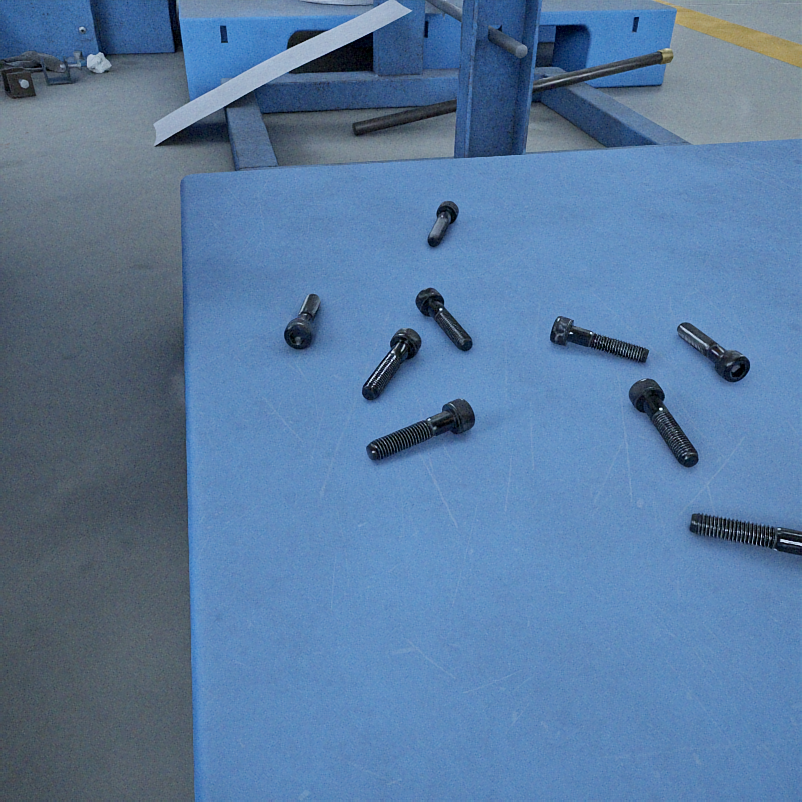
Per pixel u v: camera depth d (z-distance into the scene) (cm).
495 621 29.0
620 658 27.8
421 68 137.6
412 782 23.9
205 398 40.3
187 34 130.9
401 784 23.9
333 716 25.7
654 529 33.2
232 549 31.7
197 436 37.7
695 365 43.9
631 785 24.0
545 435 38.4
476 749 24.9
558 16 143.4
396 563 31.3
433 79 137.2
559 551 32.0
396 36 133.6
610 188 67.0
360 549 31.9
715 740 25.3
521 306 49.2
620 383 42.3
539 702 26.3
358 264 53.8
